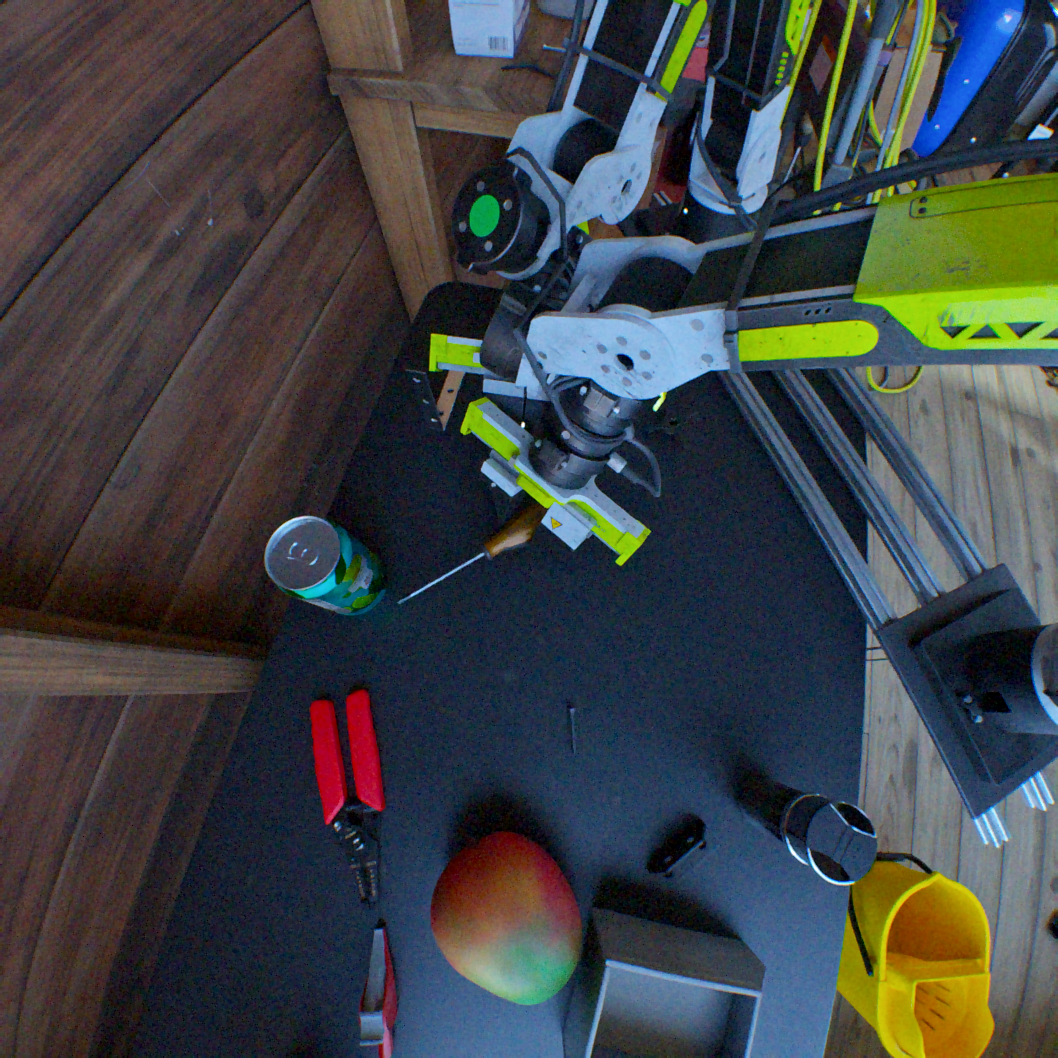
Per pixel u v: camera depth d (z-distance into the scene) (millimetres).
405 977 325
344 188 514
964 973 653
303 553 327
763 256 185
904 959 746
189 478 410
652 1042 307
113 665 280
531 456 342
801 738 386
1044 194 120
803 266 168
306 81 403
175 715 456
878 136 971
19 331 244
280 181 416
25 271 237
